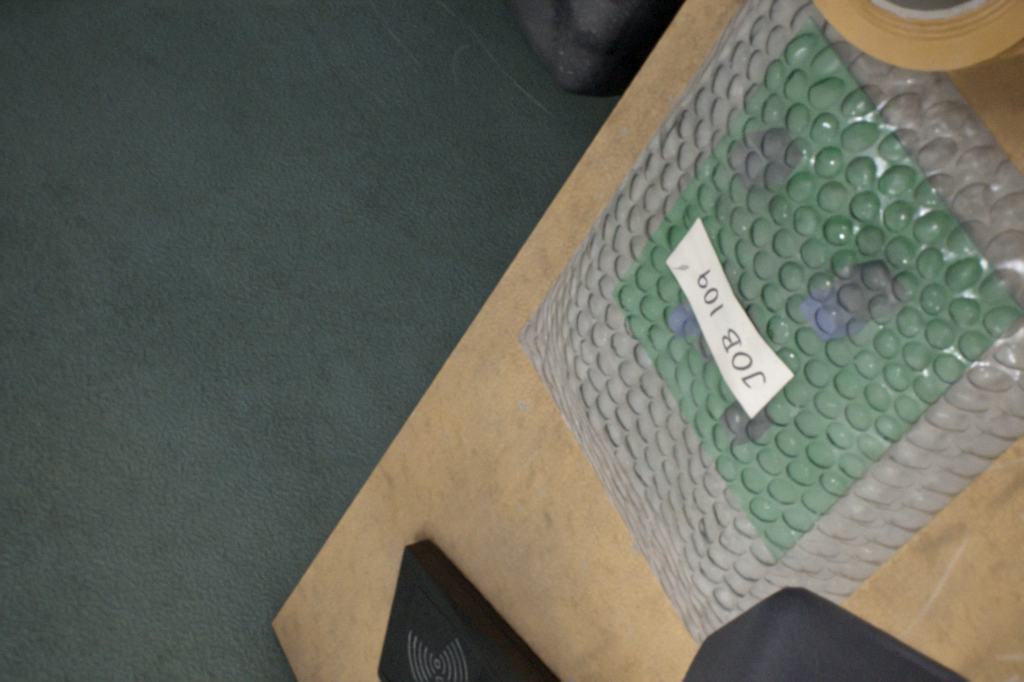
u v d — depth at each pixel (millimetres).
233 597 920
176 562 918
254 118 1114
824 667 141
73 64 1079
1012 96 509
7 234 991
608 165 649
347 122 1145
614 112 642
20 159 1023
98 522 913
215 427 974
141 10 1127
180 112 1092
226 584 923
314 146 1121
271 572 937
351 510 834
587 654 710
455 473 761
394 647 799
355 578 841
